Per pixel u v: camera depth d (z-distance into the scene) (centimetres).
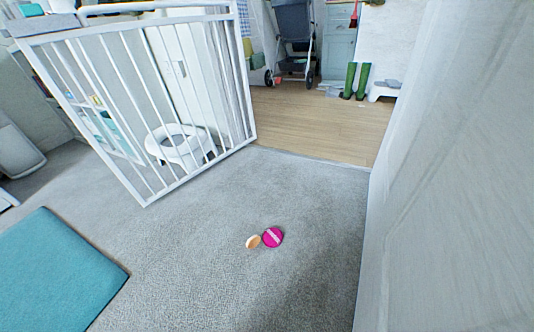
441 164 25.0
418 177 29.7
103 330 45.2
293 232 67.6
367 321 34.6
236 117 106.0
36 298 50.2
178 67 91.7
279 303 50.0
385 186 53.0
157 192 89.0
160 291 53.6
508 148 13.1
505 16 15.0
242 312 48.7
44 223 74.9
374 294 35.6
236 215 75.4
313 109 157.3
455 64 24.3
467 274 14.1
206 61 86.5
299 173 93.4
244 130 114.6
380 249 40.4
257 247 63.9
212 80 90.3
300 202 78.6
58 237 68.8
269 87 219.2
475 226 14.8
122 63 83.6
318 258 59.4
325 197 79.8
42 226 73.5
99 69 75.6
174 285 55.0
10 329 43.1
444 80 27.2
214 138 118.4
